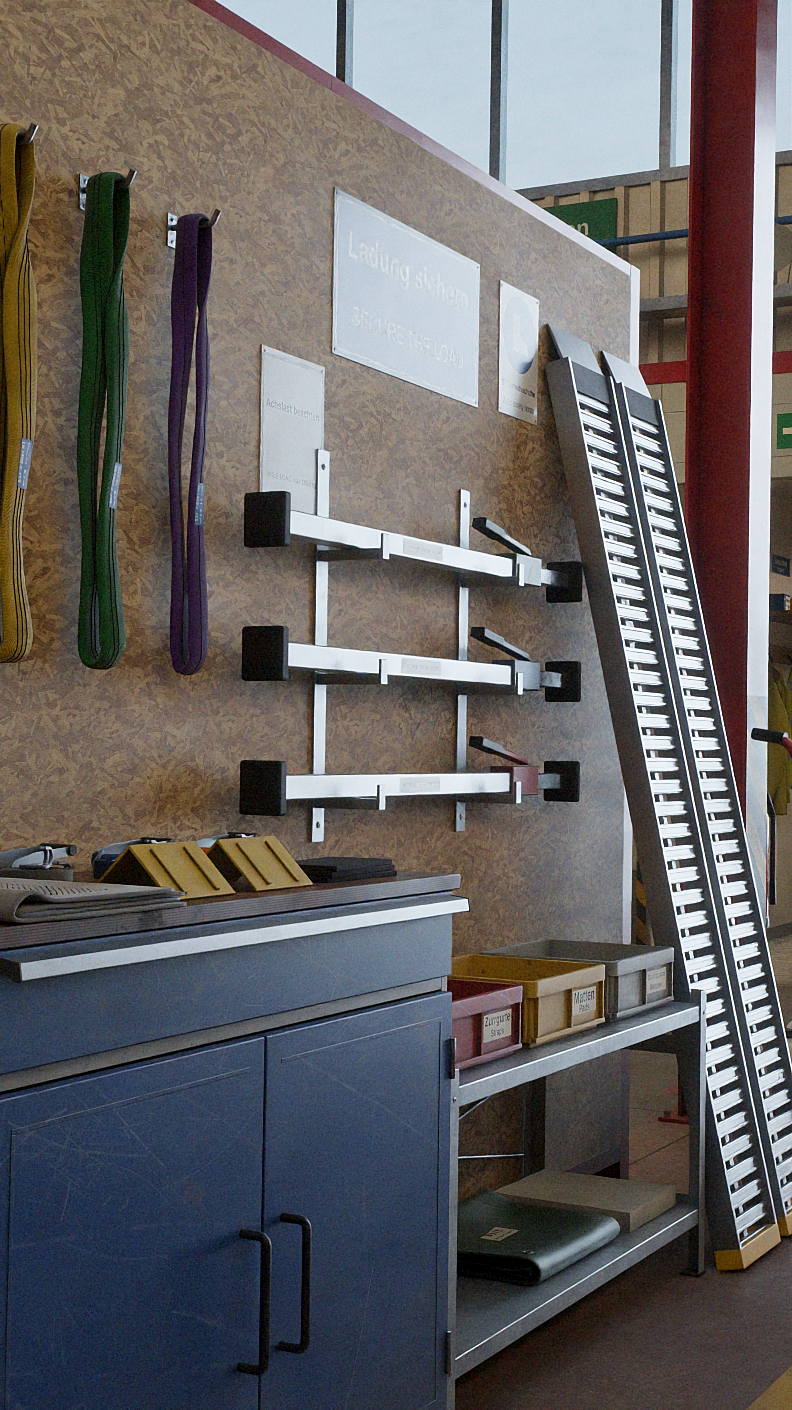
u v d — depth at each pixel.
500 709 4.038
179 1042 2.223
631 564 4.381
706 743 4.515
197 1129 2.222
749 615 5.536
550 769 4.158
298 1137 2.422
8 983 1.926
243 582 3.153
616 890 4.626
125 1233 2.099
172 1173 2.178
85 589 2.723
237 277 3.134
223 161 3.097
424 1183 2.730
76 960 1.974
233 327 3.124
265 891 2.433
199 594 2.939
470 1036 3.117
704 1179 3.964
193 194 3.022
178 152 2.986
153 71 2.927
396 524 3.624
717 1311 3.696
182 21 2.995
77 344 2.762
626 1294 3.799
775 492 10.947
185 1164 2.201
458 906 2.758
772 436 9.006
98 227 2.725
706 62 5.730
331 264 3.405
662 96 9.329
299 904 2.422
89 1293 2.043
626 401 4.481
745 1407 3.163
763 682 5.656
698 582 5.699
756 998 4.429
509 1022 3.250
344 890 2.523
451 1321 2.930
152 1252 2.144
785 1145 4.395
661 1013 3.820
